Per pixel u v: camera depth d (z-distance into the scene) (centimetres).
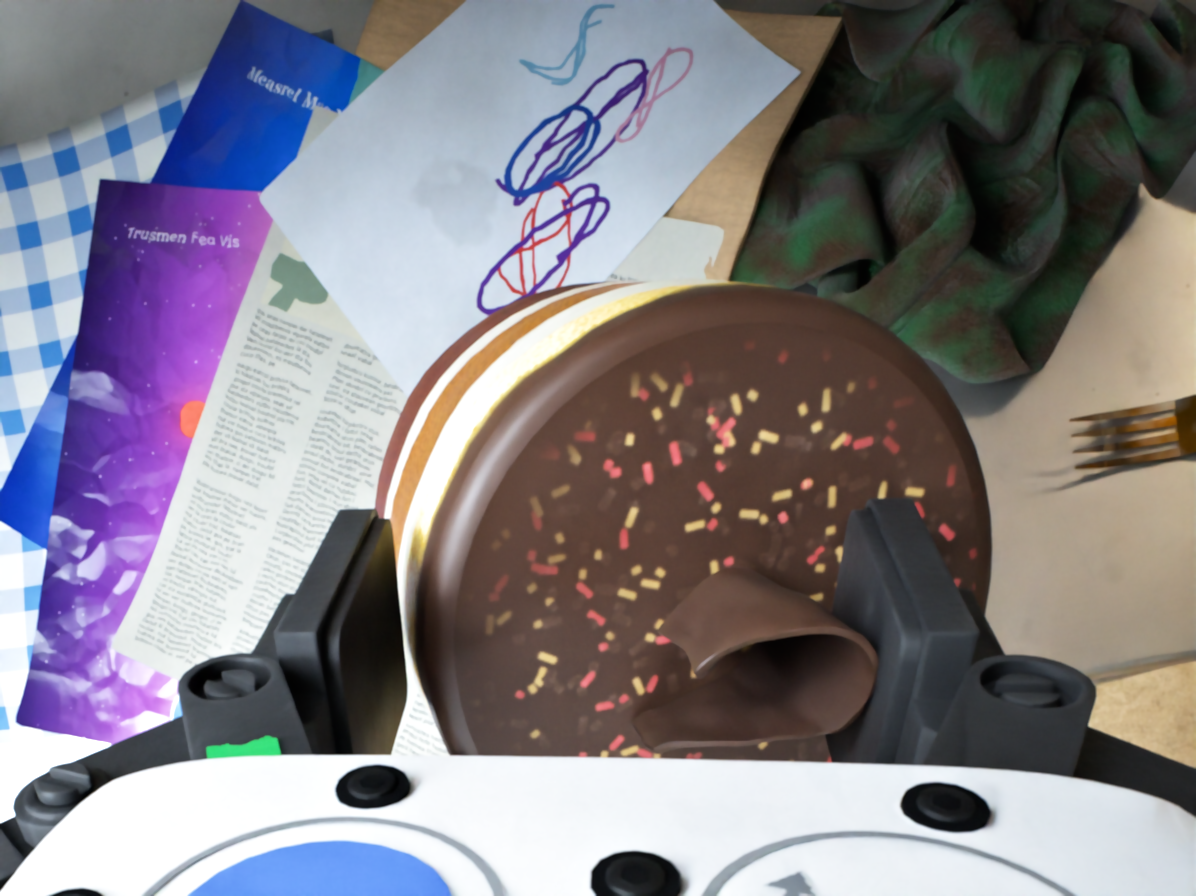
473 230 50.7
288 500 53.3
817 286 47.7
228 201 53.1
